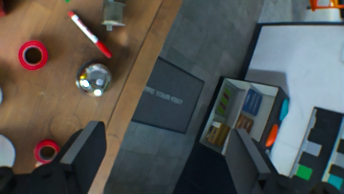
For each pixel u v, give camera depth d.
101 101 0.458
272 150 1.730
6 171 0.054
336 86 1.458
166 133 1.809
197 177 1.867
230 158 0.099
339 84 1.441
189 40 1.747
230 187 1.573
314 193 0.056
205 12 1.796
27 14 0.318
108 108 0.472
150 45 0.508
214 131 2.005
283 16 2.856
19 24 0.313
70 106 0.413
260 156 0.077
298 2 3.201
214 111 2.069
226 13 1.981
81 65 0.411
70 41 0.385
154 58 0.524
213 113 2.066
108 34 0.434
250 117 1.959
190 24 1.716
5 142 0.324
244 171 0.079
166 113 1.752
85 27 0.388
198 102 1.987
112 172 1.533
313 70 1.666
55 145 0.392
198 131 2.075
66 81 0.397
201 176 1.837
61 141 0.413
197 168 1.908
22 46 0.316
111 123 0.485
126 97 0.497
